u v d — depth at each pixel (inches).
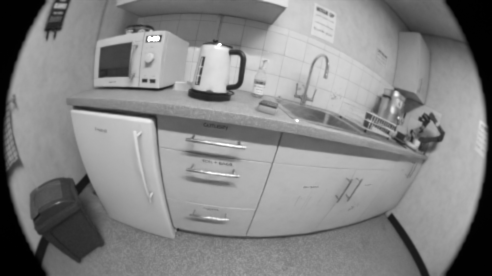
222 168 22.43
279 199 26.44
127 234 26.26
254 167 22.75
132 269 18.32
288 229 32.01
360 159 24.38
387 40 31.99
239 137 20.45
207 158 21.52
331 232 39.95
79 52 20.02
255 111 19.90
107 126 16.43
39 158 10.17
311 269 27.64
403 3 15.24
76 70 21.68
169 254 26.45
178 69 28.91
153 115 19.12
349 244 34.33
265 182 24.27
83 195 27.96
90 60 26.68
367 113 27.51
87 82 28.73
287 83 39.39
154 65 20.27
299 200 27.20
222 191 24.49
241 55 19.54
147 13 25.21
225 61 20.06
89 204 26.89
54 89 14.30
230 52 19.83
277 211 28.07
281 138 20.97
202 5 24.36
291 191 25.78
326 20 31.24
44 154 12.49
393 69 37.21
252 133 20.34
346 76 38.82
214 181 23.44
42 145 11.74
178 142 20.11
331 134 19.53
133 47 17.03
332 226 35.01
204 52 18.97
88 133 16.38
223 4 23.71
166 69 23.05
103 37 26.26
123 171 19.98
